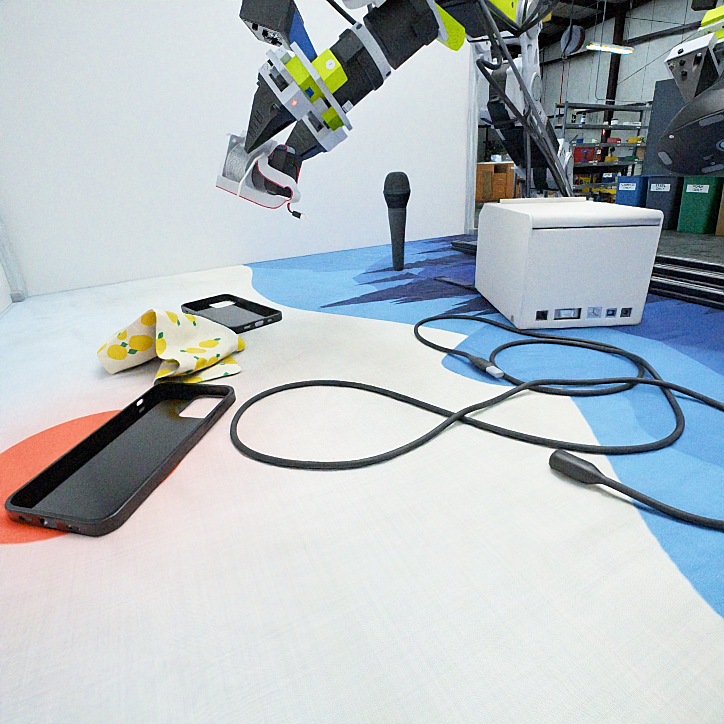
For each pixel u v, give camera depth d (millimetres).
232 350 458
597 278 459
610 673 156
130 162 809
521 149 711
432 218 1147
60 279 824
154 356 450
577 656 162
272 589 199
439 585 196
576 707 146
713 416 308
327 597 194
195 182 871
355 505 248
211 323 470
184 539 230
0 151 716
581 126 7079
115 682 162
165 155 831
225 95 839
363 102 962
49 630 183
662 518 223
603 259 451
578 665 159
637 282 461
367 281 750
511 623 177
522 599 187
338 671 164
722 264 657
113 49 736
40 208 771
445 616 182
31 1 664
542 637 171
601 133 12882
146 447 309
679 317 503
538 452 283
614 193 12329
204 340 452
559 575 197
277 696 156
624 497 240
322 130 482
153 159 824
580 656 162
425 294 652
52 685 161
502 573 200
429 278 745
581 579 194
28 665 169
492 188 9763
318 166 968
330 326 541
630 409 324
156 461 293
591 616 177
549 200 558
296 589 199
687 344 429
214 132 854
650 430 297
